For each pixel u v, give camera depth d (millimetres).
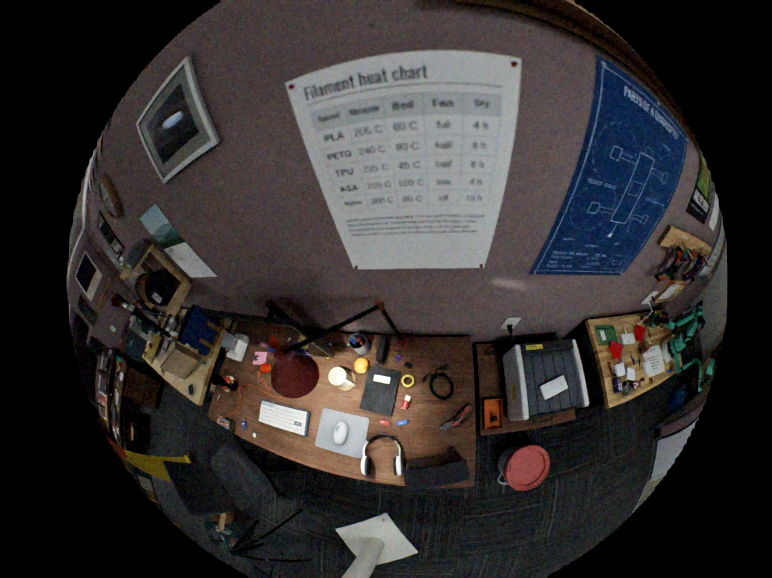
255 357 994
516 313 782
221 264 677
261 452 1181
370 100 263
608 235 398
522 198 384
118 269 943
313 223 497
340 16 136
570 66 141
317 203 446
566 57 131
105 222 384
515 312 776
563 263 518
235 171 364
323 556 575
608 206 334
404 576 446
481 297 705
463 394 793
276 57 181
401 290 710
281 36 148
